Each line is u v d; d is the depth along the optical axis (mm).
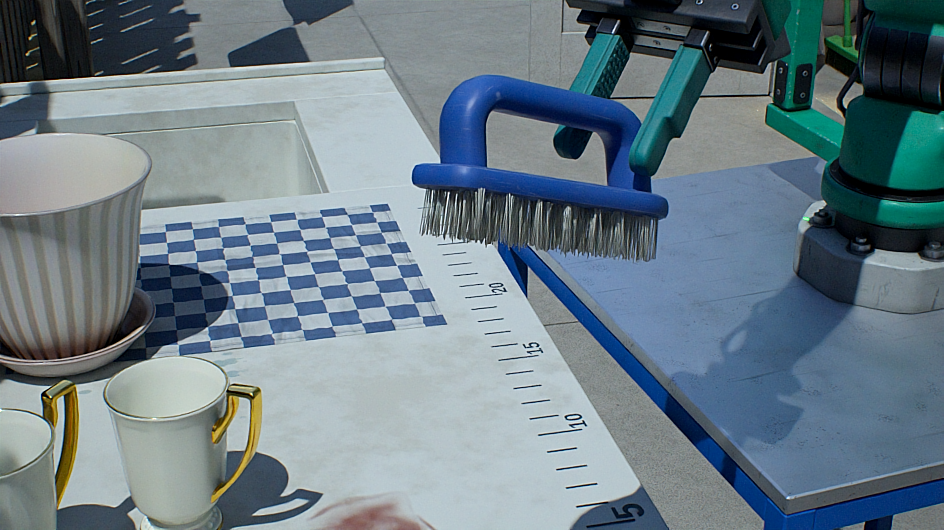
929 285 1212
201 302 1318
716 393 1096
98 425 1120
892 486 1000
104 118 1817
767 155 4225
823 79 4915
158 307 1308
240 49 5240
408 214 1514
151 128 1839
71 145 1245
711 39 724
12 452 924
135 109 1832
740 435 1040
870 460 1010
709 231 1384
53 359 1161
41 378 1188
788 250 1343
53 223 1094
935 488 1019
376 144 1713
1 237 1097
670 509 2555
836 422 1057
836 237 1262
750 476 1014
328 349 1236
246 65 5055
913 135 1196
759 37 722
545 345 1243
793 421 1059
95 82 1900
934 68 1157
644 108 4624
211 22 5585
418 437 1104
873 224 1233
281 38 5377
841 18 5407
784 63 1432
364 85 1927
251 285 1351
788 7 744
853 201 1220
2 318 1152
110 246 1144
